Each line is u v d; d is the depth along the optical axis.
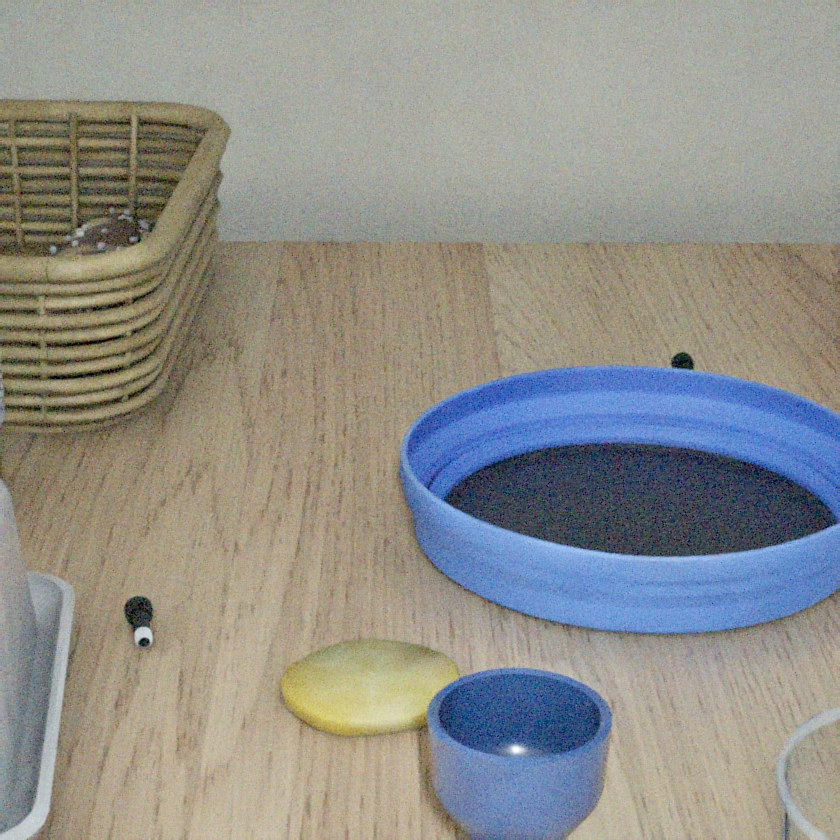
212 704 0.645
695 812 0.590
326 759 0.615
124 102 1.051
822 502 0.780
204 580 0.725
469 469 0.800
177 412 0.872
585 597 0.684
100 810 0.589
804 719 0.640
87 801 0.593
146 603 0.689
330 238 1.144
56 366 0.832
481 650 0.679
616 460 0.820
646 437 0.831
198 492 0.795
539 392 0.830
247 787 0.601
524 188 1.135
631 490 0.788
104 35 1.097
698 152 1.128
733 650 0.681
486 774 0.510
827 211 1.143
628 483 0.795
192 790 0.599
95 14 1.093
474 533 0.695
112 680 0.658
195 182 0.916
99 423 0.853
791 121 1.122
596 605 0.685
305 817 0.586
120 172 1.057
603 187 1.135
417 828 0.582
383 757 0.617
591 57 1.107
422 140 1.123
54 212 1.066
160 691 0.652
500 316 0.990
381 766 0.612
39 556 0.742
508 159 1.128
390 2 1.093
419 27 1.099
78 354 0.828
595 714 0.535
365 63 1.106
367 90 1.112
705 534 0.752
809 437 0.801
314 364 0.927
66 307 0.819
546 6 1.095
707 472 0.809
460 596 0.715
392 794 0.598
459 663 0.671
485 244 1.099
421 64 1.106
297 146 1.123
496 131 1.122
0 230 1.068
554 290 1.028
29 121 1.055
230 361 0.930
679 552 0.738
